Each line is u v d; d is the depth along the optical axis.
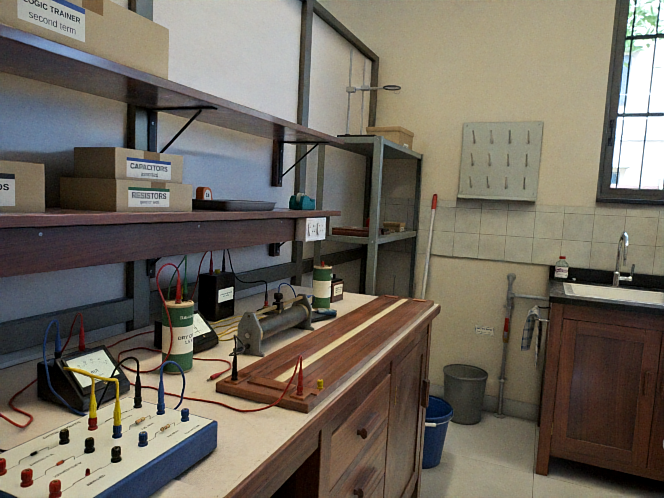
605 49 2.616
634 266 2.506
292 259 2.305
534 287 2.842
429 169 3.036
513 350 2.913
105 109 1.281
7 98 1.049
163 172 1.184
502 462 2.403
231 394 0.975
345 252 2.862
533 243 2.821
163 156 1.179
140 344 1.269
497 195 2.876
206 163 1.675
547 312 2.823
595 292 2.530
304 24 2.195
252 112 1.418
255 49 1.887
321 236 1.933
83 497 0.554
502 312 2.923
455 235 2.994
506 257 2.885
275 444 0.793
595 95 2.650
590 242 2.703
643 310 2.069
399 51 3.058
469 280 2.987
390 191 3.146
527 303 2.863
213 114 1.424
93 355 0.949
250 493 0.700
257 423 0.863
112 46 0.981
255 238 1.575
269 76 1.995
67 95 1.178
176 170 1.220
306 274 2.466
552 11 2.703
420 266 3.102
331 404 0.961
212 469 0.713
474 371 2.958
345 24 3.187
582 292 2.554
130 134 1.353
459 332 3.034
